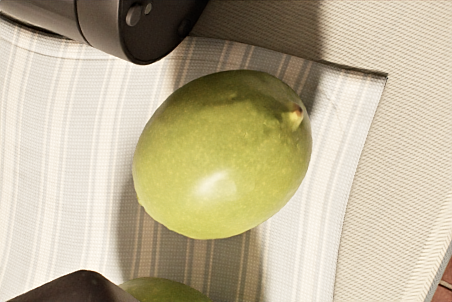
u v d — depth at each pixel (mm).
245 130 347
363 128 392
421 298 387
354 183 394
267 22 409
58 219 437
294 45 404
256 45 410
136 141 425
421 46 387
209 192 351
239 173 348
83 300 96
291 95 366
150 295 370
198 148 348
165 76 421
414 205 385
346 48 397
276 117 352
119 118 428
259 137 348
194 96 356
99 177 431
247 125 348
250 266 406
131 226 425
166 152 354
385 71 391
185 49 419
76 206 434
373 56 393
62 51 439
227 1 415
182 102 357
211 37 417
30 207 442
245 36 412
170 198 357
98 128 432
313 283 396
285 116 356
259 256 405
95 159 432
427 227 383
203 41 416
